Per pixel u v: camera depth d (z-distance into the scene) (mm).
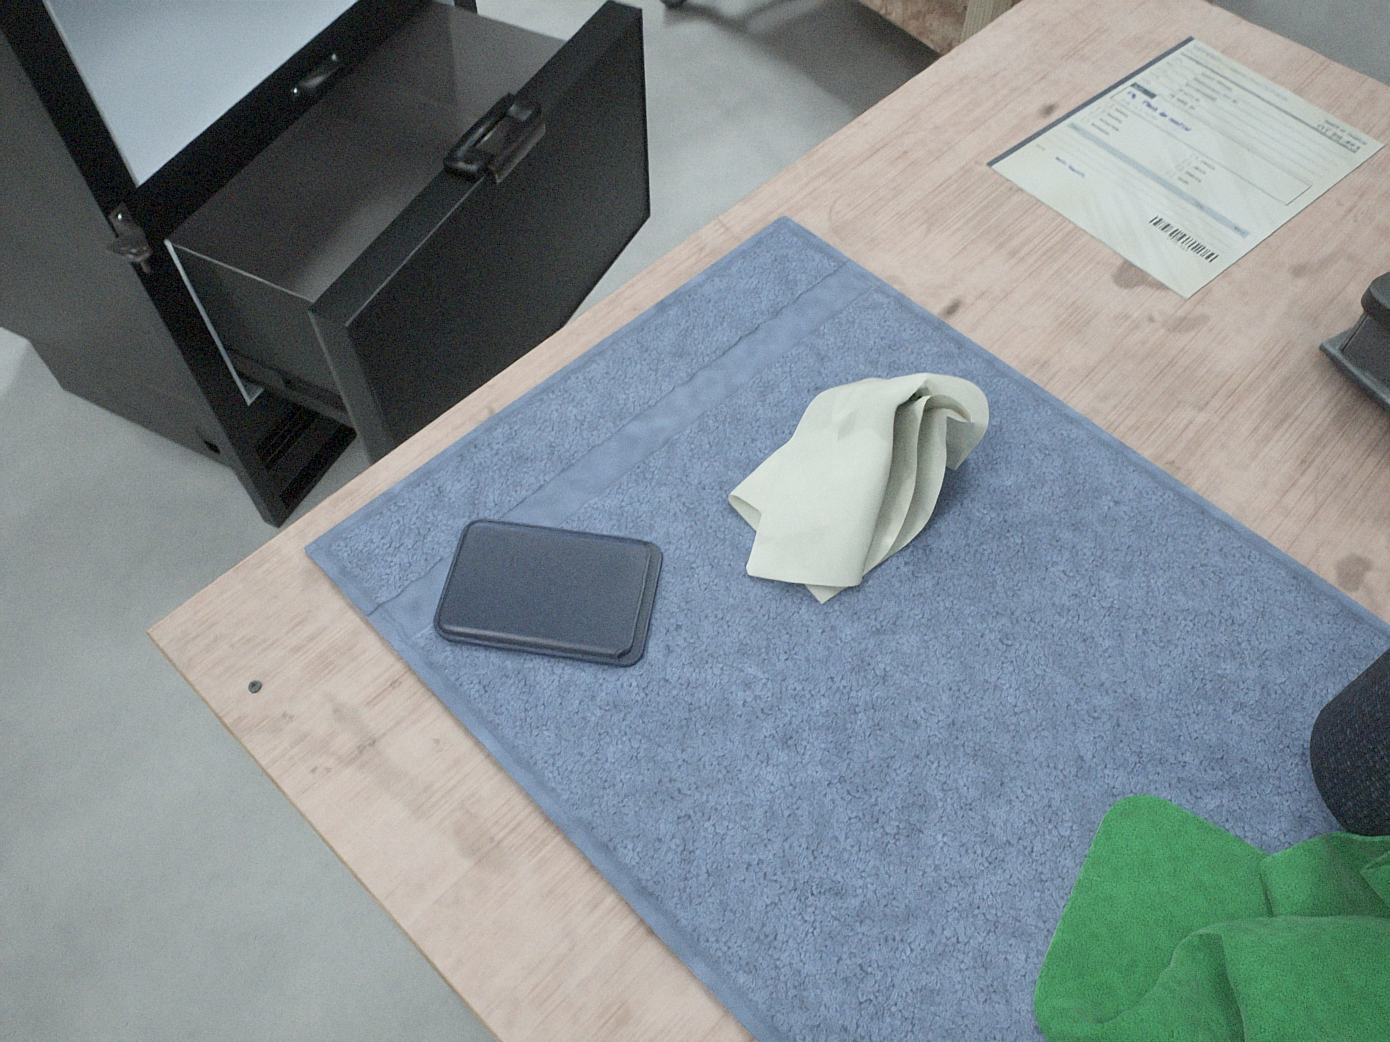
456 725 474
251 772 1297
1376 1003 379
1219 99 711
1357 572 516
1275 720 471
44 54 917
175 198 1106
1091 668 485
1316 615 499
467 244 1154
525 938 426
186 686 1357
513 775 458
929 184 665
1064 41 746
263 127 1177
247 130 1158
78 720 1332
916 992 411
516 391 576
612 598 496
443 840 447
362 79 1535
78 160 987
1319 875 423
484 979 418
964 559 515
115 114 1118
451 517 528
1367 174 673
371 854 444
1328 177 669
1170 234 640
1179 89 716
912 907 429
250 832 1258
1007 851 440
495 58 1406
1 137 1042
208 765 1301
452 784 460
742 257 624
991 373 577
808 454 519
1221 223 646
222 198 1515
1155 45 744
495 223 1189
